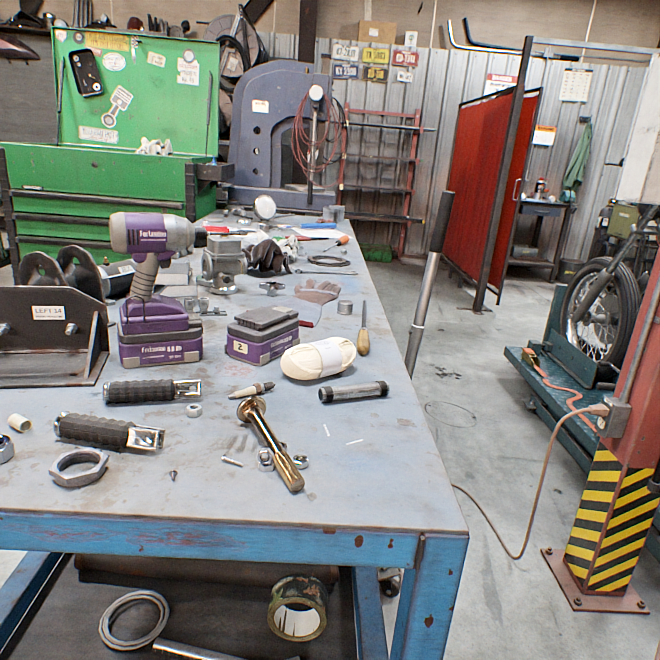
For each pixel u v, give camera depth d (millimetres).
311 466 587
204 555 509
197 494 525
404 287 4994
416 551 512
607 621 1463
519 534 1778
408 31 5627
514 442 2367
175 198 2300
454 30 5721
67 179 2259
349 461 603
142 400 686
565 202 5398
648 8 5681
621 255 2290
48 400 680
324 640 933
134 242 737
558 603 1509
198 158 2365
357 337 1008
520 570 1620
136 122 2729
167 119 2728
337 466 591
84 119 2718
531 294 5146
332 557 513
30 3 5450
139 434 579
